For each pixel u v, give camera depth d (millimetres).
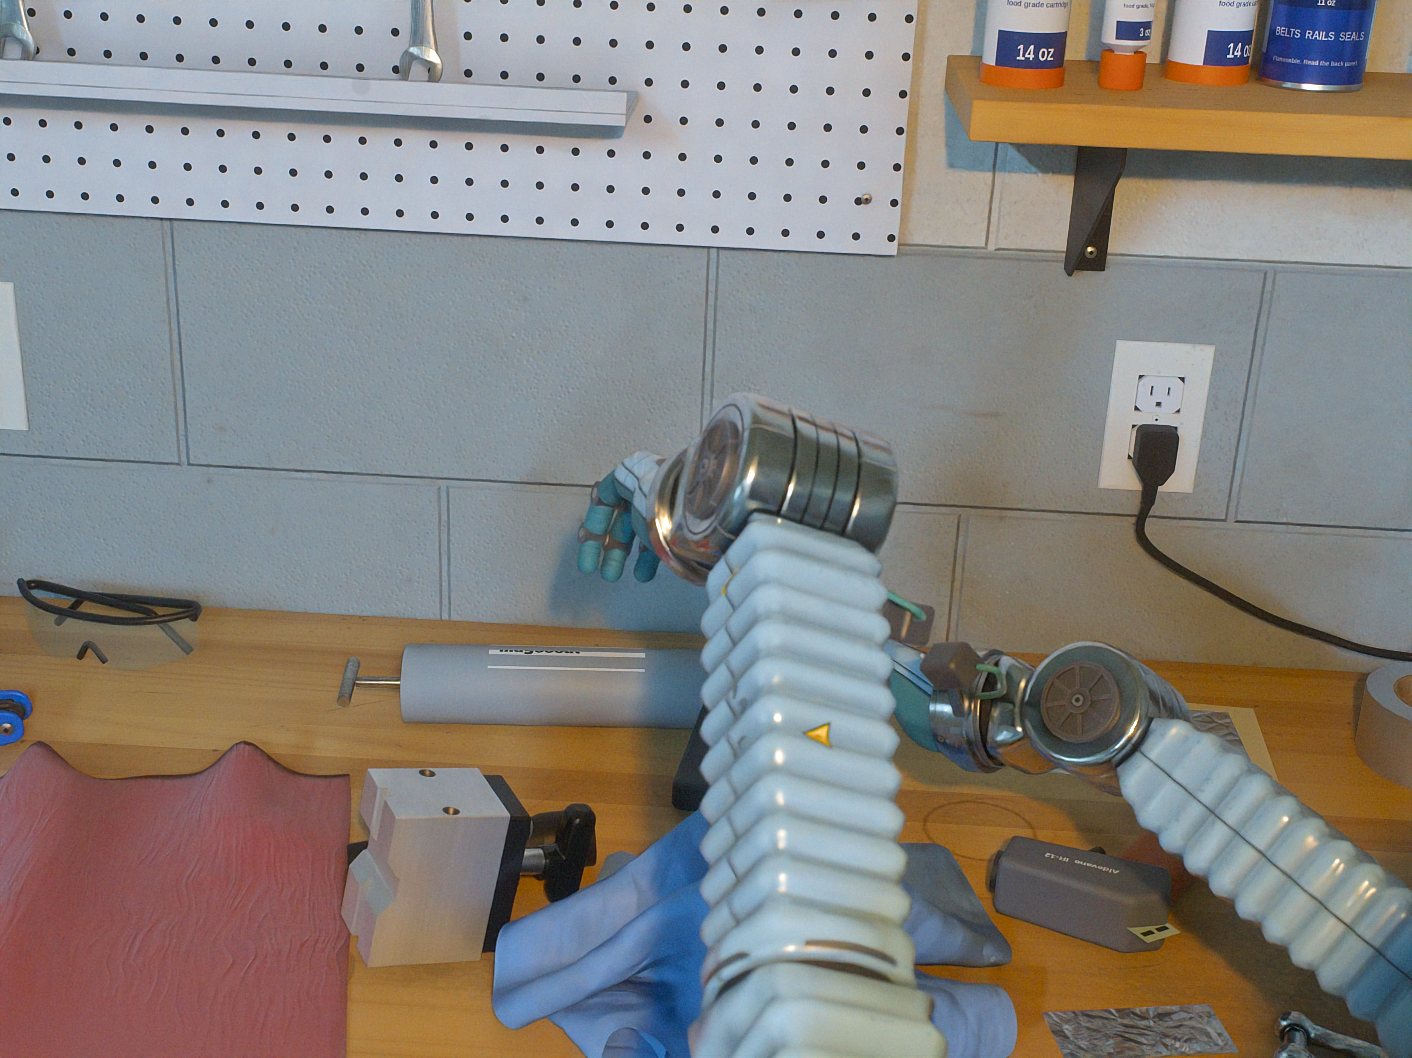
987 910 1124
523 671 1288
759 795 616
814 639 658
